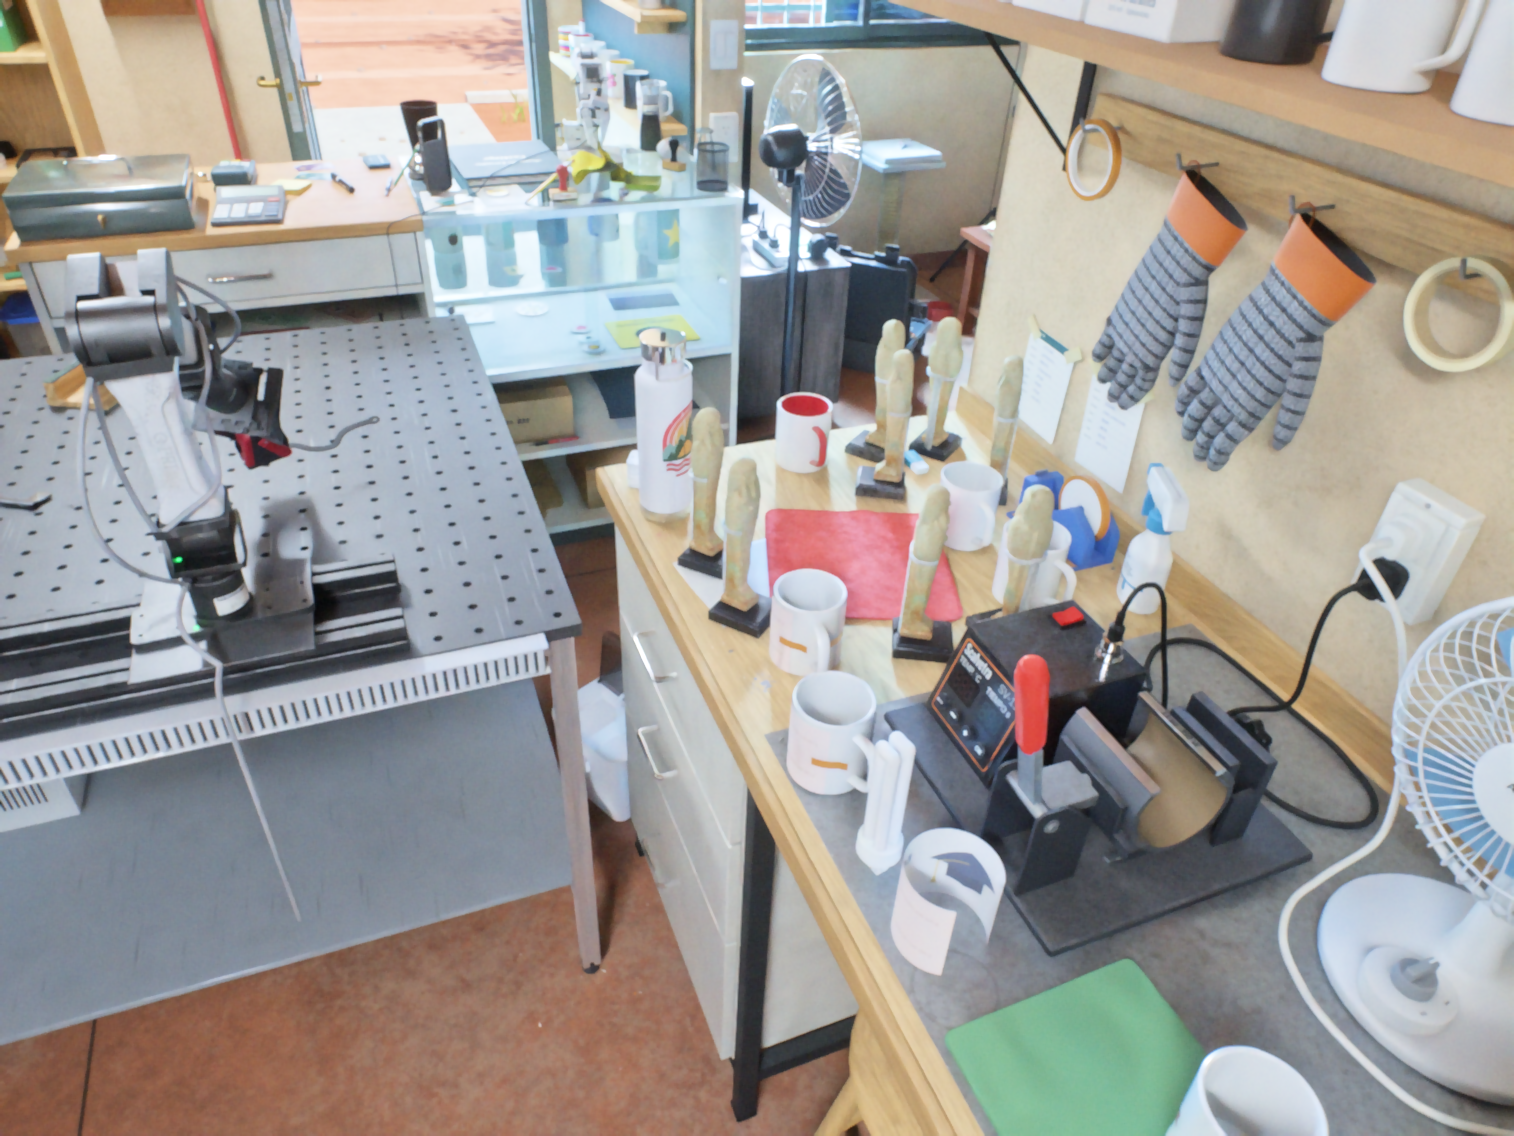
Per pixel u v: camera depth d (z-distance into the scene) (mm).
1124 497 1396
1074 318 1424
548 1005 1738
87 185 1974
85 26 3170
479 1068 1646
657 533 1393
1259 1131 743
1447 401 951
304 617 1246
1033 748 820
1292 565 1152
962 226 4760
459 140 6452
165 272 1028
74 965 1519
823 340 3335
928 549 1112
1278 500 1154
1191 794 939
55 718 1149
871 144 4200
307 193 2287
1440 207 904
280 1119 1569
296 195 2272
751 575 1322
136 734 1148
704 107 2728
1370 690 1087
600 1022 1717
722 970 1410
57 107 3248
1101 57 951
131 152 3395
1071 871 918
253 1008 1713
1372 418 1026
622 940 1845
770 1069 1538
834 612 1121
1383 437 1019
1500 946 816
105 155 3344
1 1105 1570
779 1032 1549
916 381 3814
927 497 1095
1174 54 910
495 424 1761
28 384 1815
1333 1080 802
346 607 1346
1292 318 1020
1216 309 1186
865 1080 1191
